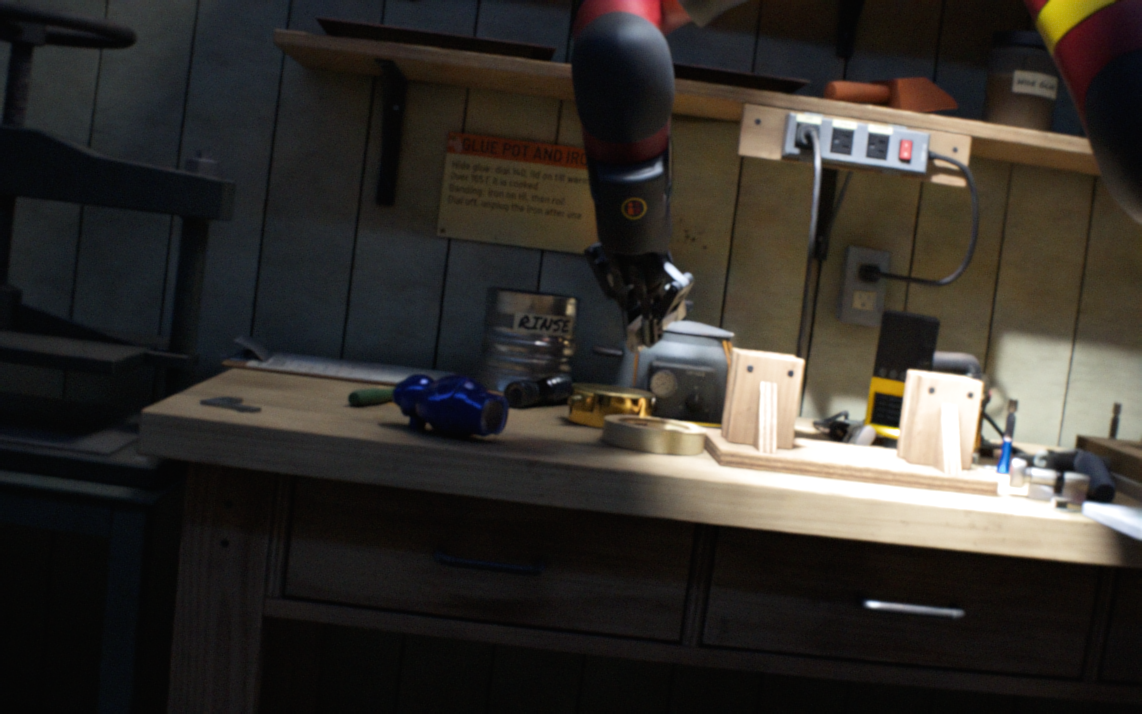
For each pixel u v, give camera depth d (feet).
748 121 5.941
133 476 5.128
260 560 4.640
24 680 6.884
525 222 6.803
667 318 5.007
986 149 6.439
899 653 4.745
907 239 6.896
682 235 6.853
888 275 6.459
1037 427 6.989
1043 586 4.749
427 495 4.645
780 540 4.701
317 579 4.651
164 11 6.683
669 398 5.821
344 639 6.927
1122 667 4.782
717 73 5.983
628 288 4.866
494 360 6.306
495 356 6.305
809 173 6.855
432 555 4.660
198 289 5.712
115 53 6.688
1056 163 6.604
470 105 6.770
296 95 6.736
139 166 5.582
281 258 6.788
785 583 4.712
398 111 6.731
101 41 5.795
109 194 5.585
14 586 6.849
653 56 4.280
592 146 4.454
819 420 6.553
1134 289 6.958
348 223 6.789
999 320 6.944
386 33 5.919
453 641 6.949
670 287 4.680
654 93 4.317
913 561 4.724
